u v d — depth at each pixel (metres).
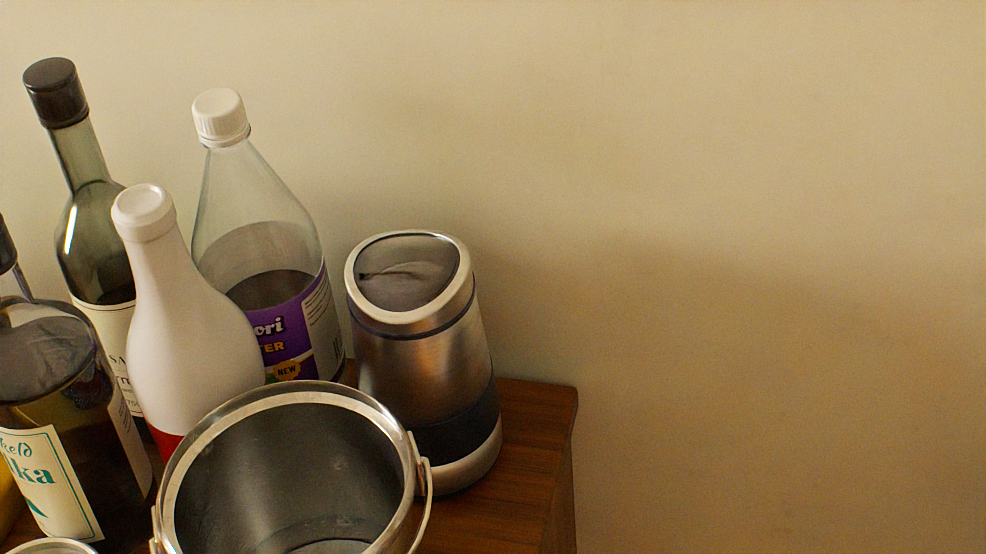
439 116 0.838
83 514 0.841
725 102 0.778
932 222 0.802
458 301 0.798
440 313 0.791
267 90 0.859
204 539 0.777
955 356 0.871
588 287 0.910
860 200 0.803
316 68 0.836
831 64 0.744
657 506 1.059
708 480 1.021
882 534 1.014
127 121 0.909
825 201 0.810
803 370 0.914
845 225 0.819
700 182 0.823
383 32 0.804
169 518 0.723
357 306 0.798
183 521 0.744
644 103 0.793
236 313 0.780
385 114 0.848
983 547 0.995
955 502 0.969
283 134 0.881
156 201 0.711
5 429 0.785
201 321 0.752
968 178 0.774
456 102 0.827
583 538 1.114
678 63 0.768
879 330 0.872
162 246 0.717
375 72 0.827
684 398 0.963
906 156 0.774
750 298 0.880
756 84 0.765
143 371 0.760
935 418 0.915
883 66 0.737
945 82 0.735
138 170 0.939
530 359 0.975
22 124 0.936
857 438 0.948
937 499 0.971
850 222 0.816
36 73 0.776
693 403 0.965
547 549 0.946
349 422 0.781
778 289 0.868
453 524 0.884
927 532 0.999
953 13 0.705
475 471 0.888
